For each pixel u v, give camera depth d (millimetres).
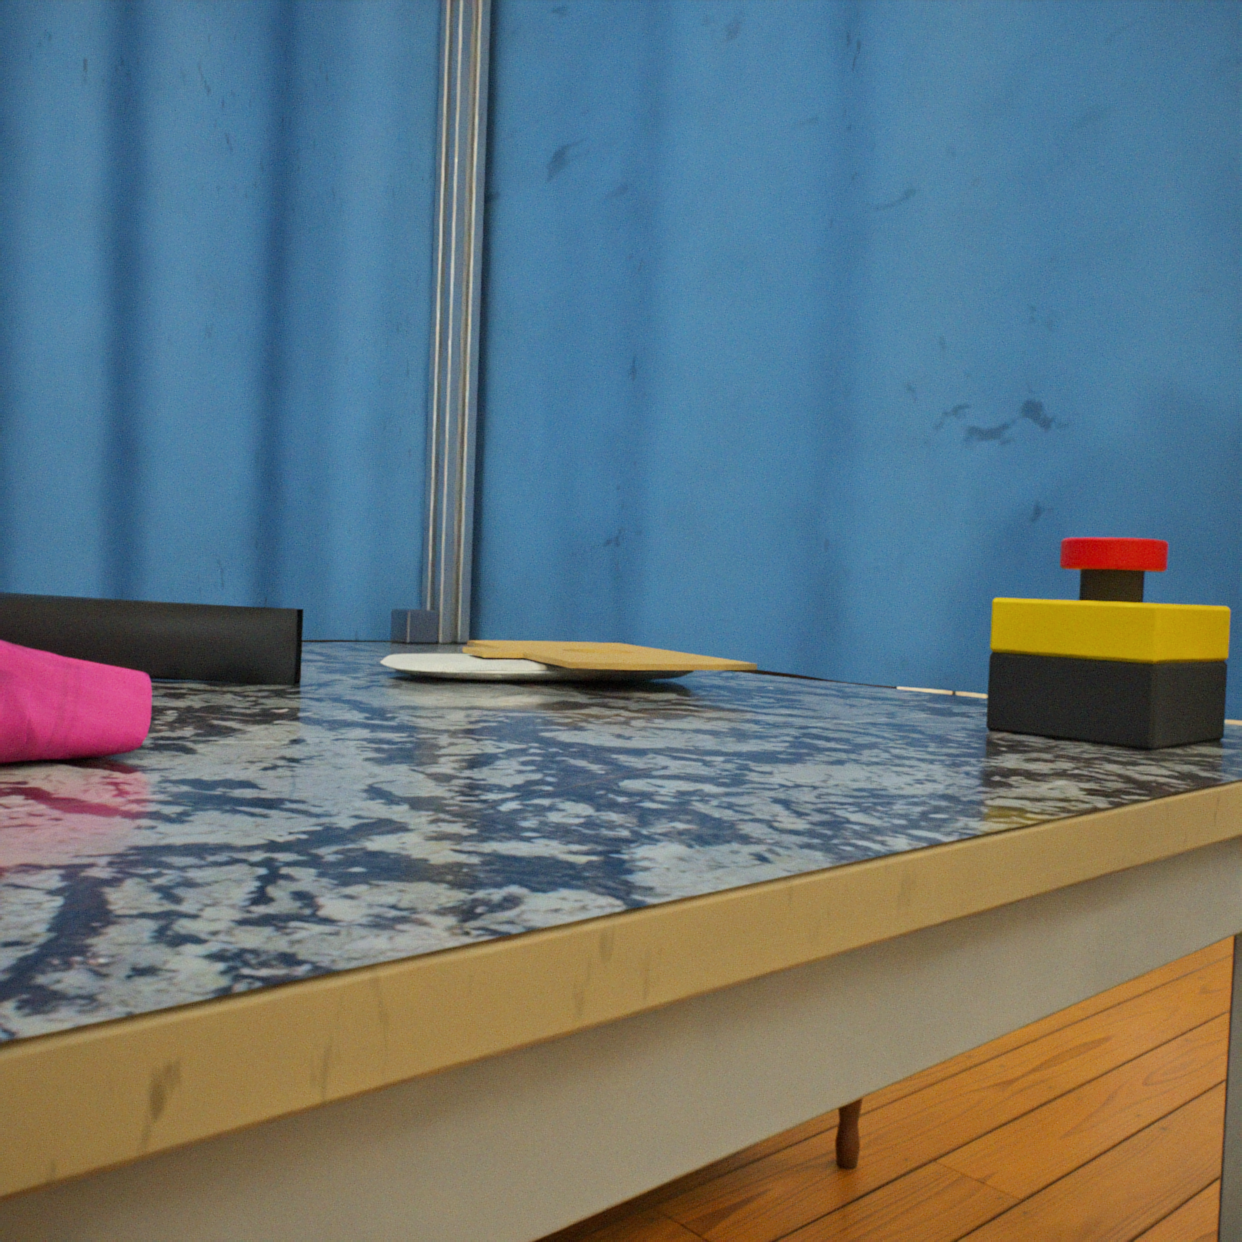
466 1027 176
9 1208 144
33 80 797
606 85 917
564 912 194
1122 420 602
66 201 805
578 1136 205
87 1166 140
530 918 189
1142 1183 1709
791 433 782
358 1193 176
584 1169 207
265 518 917
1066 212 629
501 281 999
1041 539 637
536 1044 187
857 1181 1685
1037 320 644
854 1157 1718
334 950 170
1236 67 566
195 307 869
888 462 702
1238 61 566
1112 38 610
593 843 246
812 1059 249
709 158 823
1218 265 572
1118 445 603
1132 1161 1776
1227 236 569
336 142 958
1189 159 581
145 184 850
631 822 269
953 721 516
